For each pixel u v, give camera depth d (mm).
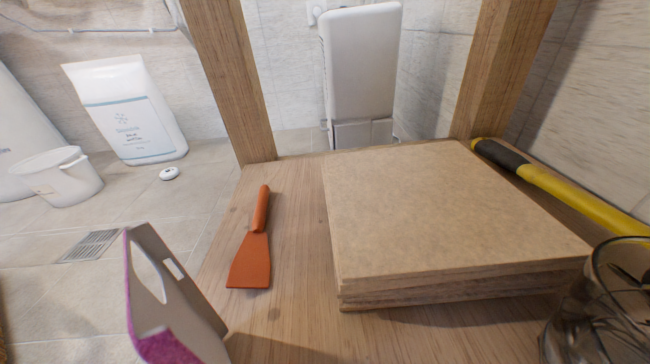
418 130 901
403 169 286
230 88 369
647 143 272
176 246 615
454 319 192
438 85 719
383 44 593
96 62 846
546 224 195
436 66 719
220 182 855
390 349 180
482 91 390
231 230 306
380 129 734
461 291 198
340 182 277
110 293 519
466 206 222
